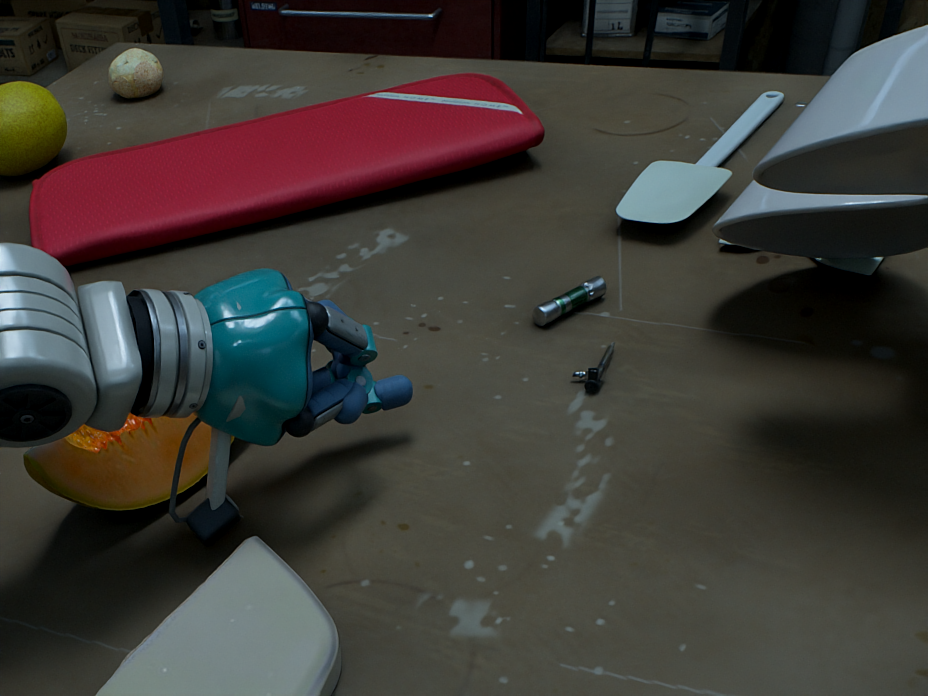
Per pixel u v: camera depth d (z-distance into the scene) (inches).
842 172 19.99
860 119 16.91
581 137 33.49
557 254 28.82
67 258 31.85
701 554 20.41
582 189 31.14
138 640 21.06
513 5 88.00
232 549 22.51
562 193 31.15
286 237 31.81
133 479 22.87
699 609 19.47
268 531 22.74
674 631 19.20
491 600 20.39
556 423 23.82
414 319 27.64
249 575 20.81
